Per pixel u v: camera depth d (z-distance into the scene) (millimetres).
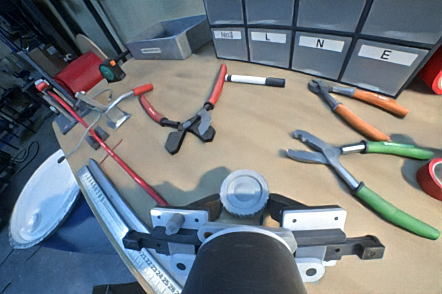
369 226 140
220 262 55
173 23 546
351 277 122
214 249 65
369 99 211
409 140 173
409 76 179
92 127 362
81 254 1114
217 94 285
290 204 132
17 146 2667
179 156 244
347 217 150
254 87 293
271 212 152
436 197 131
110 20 1015
